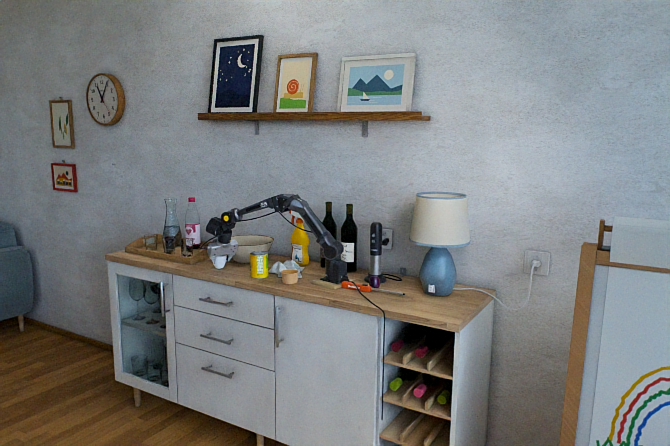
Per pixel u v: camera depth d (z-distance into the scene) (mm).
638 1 1781
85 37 3236
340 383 2064
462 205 1982
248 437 2568
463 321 1809
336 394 2081
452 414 1862
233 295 2288
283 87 2507
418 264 2321
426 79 2188
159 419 2718
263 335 2232
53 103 3465
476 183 2142
